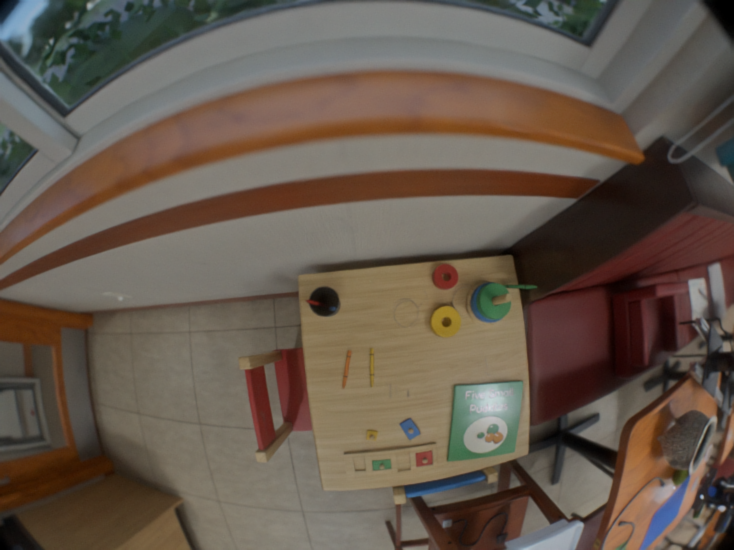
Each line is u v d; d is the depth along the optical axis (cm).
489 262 63.9
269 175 28.4
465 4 14.5
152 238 37.9
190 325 111.7
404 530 91.3
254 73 18.1
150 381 106.2
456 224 49.5
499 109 18.1
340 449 56.0
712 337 29.4
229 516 92.3
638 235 25.1
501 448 53.7
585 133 17.9
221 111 18.5
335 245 55.6
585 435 96.3
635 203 24.6
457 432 55.2
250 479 97.5
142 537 53.0
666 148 16.0
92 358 107.9
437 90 18.4
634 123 17.7
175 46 14.8
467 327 61.0
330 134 18.7
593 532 46.6
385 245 58.9
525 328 64.0
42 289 49.8
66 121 15.0
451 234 55.1
